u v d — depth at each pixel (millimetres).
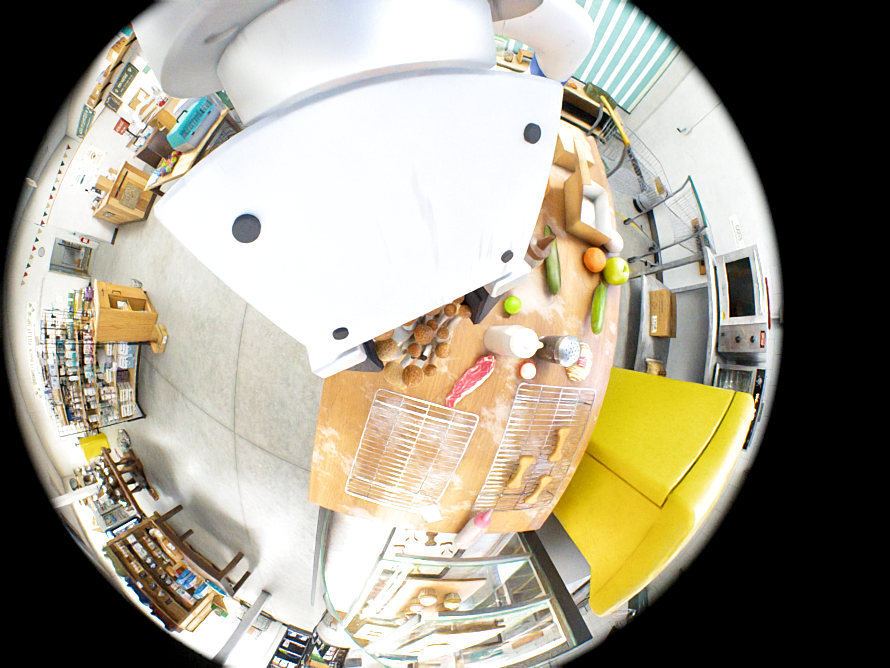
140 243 1838
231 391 1447
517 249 79
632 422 418
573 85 848
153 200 1854
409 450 429
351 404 449
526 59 951
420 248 59
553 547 659
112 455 1979
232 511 1385
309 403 1373
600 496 336
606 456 371
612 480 306
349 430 445
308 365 1391
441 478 416
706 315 463
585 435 380
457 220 55
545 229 417
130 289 1400
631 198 1190
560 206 429
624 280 339
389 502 395
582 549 283
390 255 57
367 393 447
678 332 787
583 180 268
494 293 103
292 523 1316
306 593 1200
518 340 293
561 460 383
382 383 446
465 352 433
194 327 1535
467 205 52
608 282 384
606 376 386
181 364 1537
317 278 54
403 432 434
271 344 1430
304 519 1310
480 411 421
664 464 166
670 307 749
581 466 493
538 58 87
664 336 796
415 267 65
